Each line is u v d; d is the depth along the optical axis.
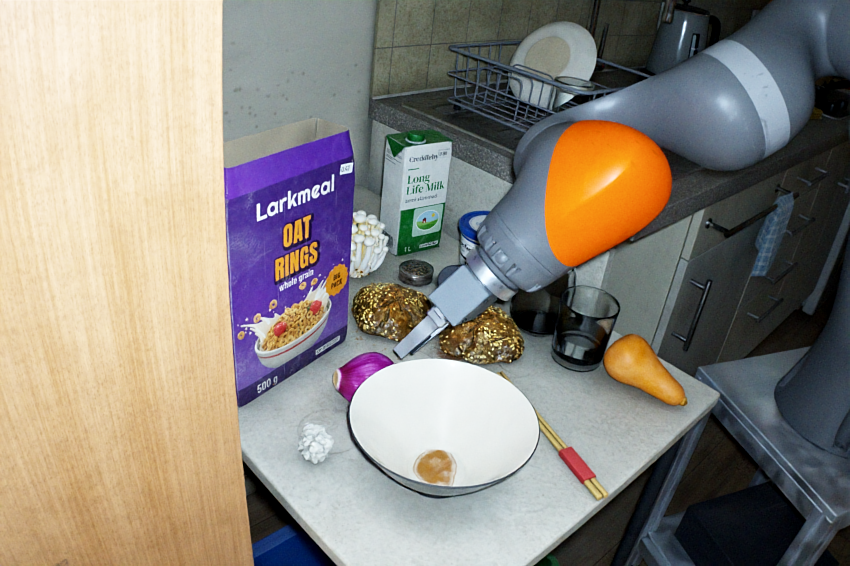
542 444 0.767
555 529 0.659
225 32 1.025
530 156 0.694
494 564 0.615
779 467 1.009
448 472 0.702
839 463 0.994
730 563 1.213
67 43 0.330
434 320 0.727
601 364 0.915
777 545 1.253
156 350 0.464
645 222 0.676
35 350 0.394
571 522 0.669
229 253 0.654
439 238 1.147
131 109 0.375
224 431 0.547
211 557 0.604
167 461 0.515
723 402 1.133
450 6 1.317
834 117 1.759
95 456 0.462
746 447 1.082
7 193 0.342
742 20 2.287
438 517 0.658
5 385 0.387
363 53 1.237
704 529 1.290
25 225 0.357
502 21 1.440
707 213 1.218
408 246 1.113
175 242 0.438
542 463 0.740
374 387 0.705
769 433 1.048
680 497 1.688
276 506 1.528
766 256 1.411
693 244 1.236
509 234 0.683
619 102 0.725
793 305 2.264
